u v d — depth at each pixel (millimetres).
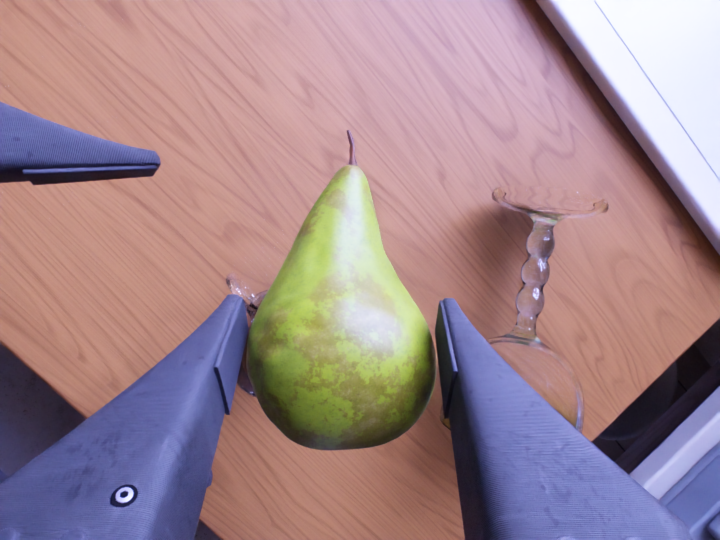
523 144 358
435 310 360
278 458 353
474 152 353
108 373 329
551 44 353
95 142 129
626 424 1074
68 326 322
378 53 335
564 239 370
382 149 342
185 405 116
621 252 378
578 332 380
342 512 365
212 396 127
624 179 373
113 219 320
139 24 311
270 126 329
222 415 137
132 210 321
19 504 95
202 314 335
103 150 130
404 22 336
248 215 333
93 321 324
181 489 106
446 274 359
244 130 327
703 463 518
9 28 300
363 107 337
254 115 327
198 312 334
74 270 320
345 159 339
